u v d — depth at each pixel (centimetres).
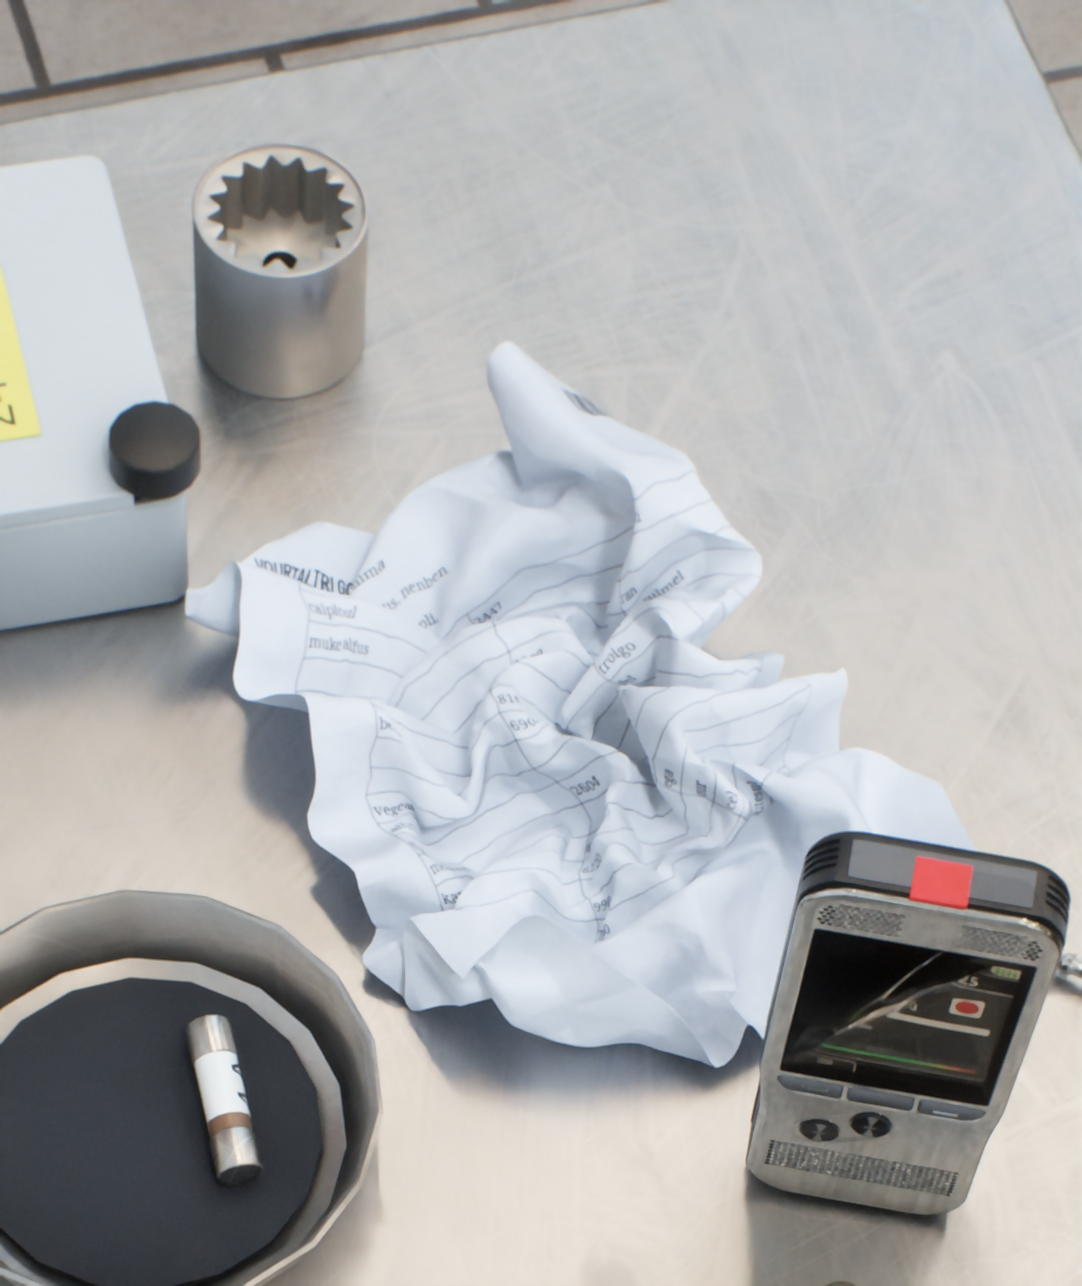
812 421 95.1
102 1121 84.4
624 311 96.3
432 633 91.2
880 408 95.4
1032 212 98.6
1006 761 90.9
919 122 99.7
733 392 95.4
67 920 85.1
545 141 98.6
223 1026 84.6
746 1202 85.1
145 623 91.1
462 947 83.8
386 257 96.6
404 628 89.9
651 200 98.0
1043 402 95.8
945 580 93.2
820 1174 84.0
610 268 96.9
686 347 95.9
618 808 87.3
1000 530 94.0
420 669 89.0
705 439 94.6
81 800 88.8
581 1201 84.9
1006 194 98.8
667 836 87.9
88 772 89.1
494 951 84.2
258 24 218.9
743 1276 84.3
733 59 100.3
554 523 90.0
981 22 101.4
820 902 74.7
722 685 86.8
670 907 86.1
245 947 85.6
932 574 93.2
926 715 91.3
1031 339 96.7
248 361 93.3
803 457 94.6
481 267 96.6
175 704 90.1
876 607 92.7
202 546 92.2
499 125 98.8
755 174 98.6
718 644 91.9
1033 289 97.5
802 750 89.9
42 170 91.2
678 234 97.5
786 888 87.8
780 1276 84.4
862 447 94.8
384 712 87.0
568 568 91.1
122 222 96.6
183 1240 83.2
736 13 101.0
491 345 95.5
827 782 86.2
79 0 218.9
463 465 91.2
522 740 87.4
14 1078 84.7
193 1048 84.5
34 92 215.6
